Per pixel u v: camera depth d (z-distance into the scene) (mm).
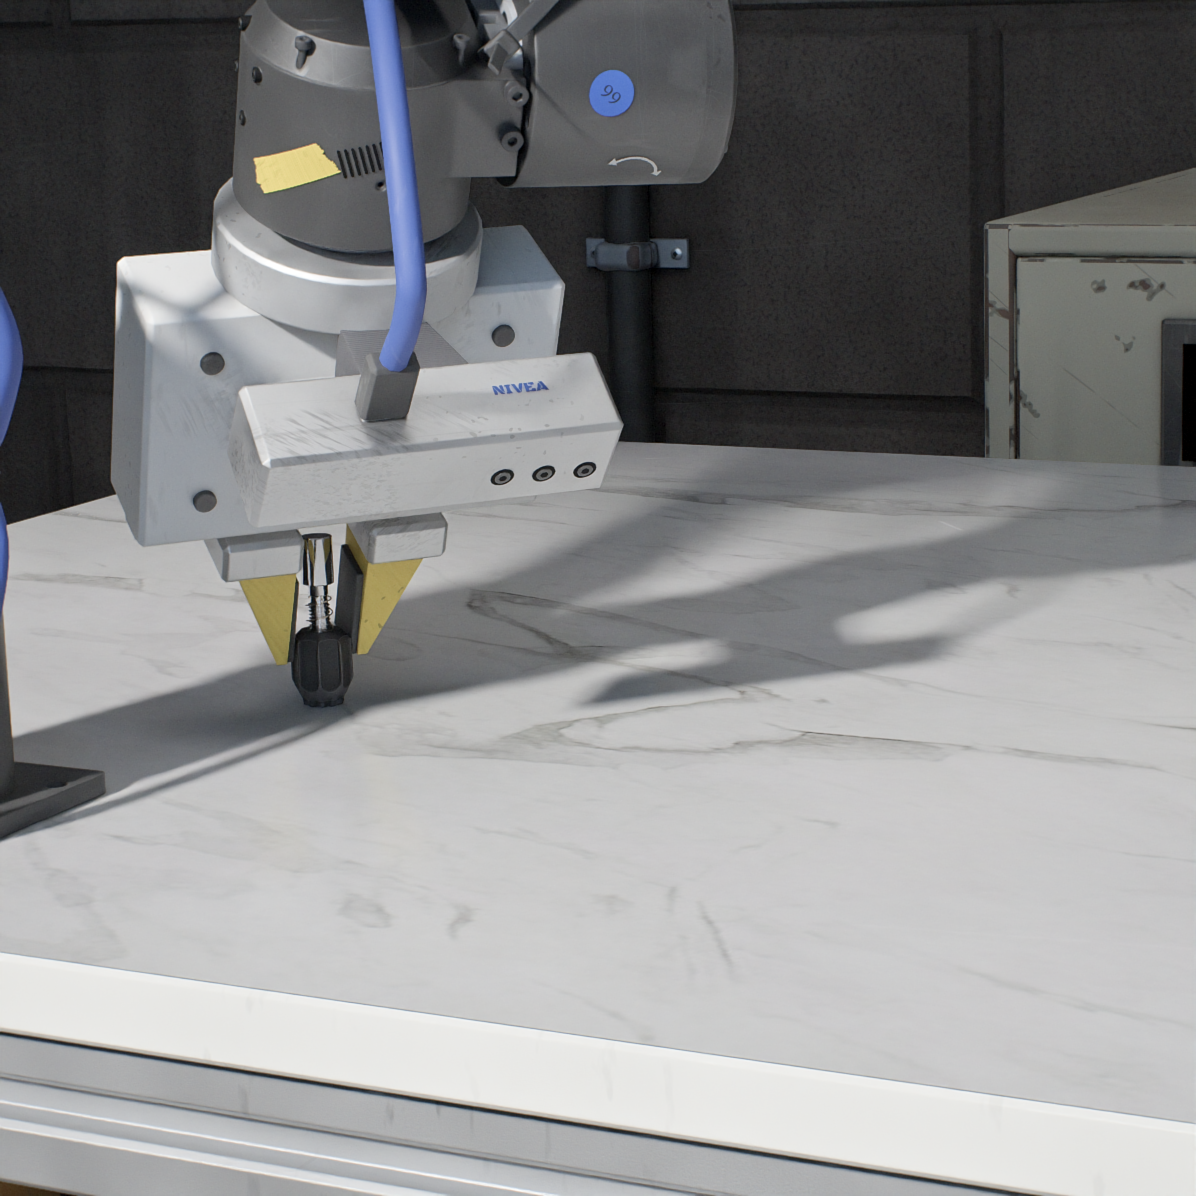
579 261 1885
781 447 1848
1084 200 1387
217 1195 621
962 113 1754
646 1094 558
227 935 627
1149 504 1090
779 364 1837
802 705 808
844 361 1817
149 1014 607
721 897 642
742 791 725
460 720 804
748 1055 548
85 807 730
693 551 1029
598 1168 577
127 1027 610
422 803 724
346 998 586
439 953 611
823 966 596
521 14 707
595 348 1891
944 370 1790
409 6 719
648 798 722
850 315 1810
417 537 804
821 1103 541
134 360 747
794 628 903
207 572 1020
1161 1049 544
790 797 718
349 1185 606
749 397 1855
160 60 1994
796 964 597
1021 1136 525
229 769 761
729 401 1863
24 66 2045
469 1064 574
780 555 1017
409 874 666
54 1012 618
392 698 831
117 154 2024
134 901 653
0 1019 625
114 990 610
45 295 2074
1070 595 937
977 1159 529
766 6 1799
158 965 610
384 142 668
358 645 825
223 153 1986
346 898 650
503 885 656
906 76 1766
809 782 731
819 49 1787
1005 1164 527
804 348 1827
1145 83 1703
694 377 1864
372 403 692
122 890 661
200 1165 622
